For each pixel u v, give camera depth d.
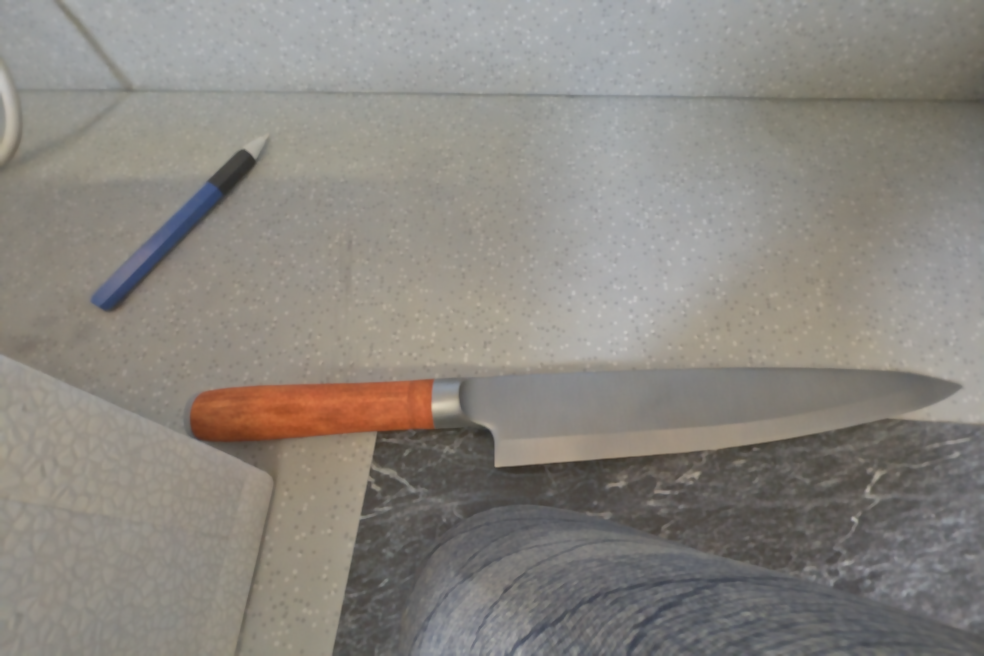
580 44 0.278
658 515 0.197
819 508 0.194
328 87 0.318
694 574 0.064
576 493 0.202
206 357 0.242
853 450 0.203
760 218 0.259
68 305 0.261
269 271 0.263
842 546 0.188
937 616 0.176
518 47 0.283
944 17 0.247
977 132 0.276
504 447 0.202
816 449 0.204
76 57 0.316
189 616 0.157
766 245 0.251
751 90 0.292
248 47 0.299
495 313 0.243
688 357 0.227
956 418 0.208
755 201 0.264
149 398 0.234
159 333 0.249
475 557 0.136
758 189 0.267
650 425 0.204
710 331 0.232
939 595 0.179
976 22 0.248
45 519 0.109
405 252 0.263
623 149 0.286
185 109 0.326
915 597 0.179
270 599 0.193
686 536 0.193
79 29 0.298
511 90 0.308
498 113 0.306
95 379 0.240
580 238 0.260
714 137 0.286
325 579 0.195
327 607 0.190
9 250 0.280
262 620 0.190
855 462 0.201
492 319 0.242
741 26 0.261
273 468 0.216
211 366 0.240
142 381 0.238
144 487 0.137
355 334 0.242
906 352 0.222
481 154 0.291
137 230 0.281
